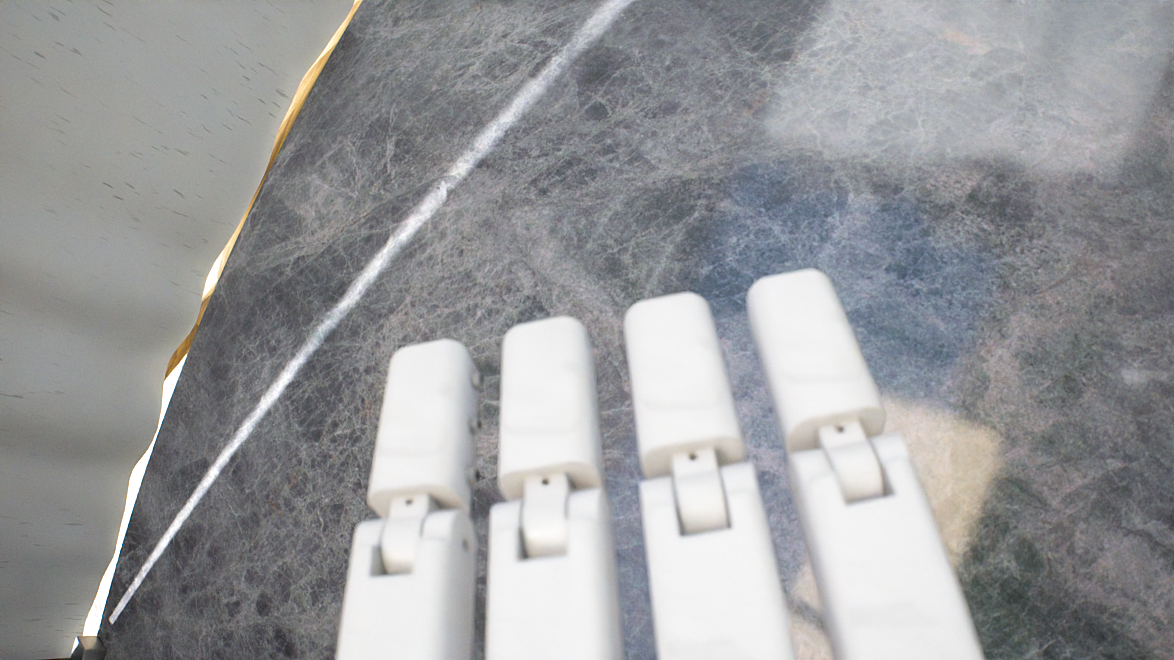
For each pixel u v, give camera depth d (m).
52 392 0.515
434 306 0.503
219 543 0.540
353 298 0.542
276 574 0.503
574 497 0.088
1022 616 0.296
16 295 0.478
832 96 0.417
